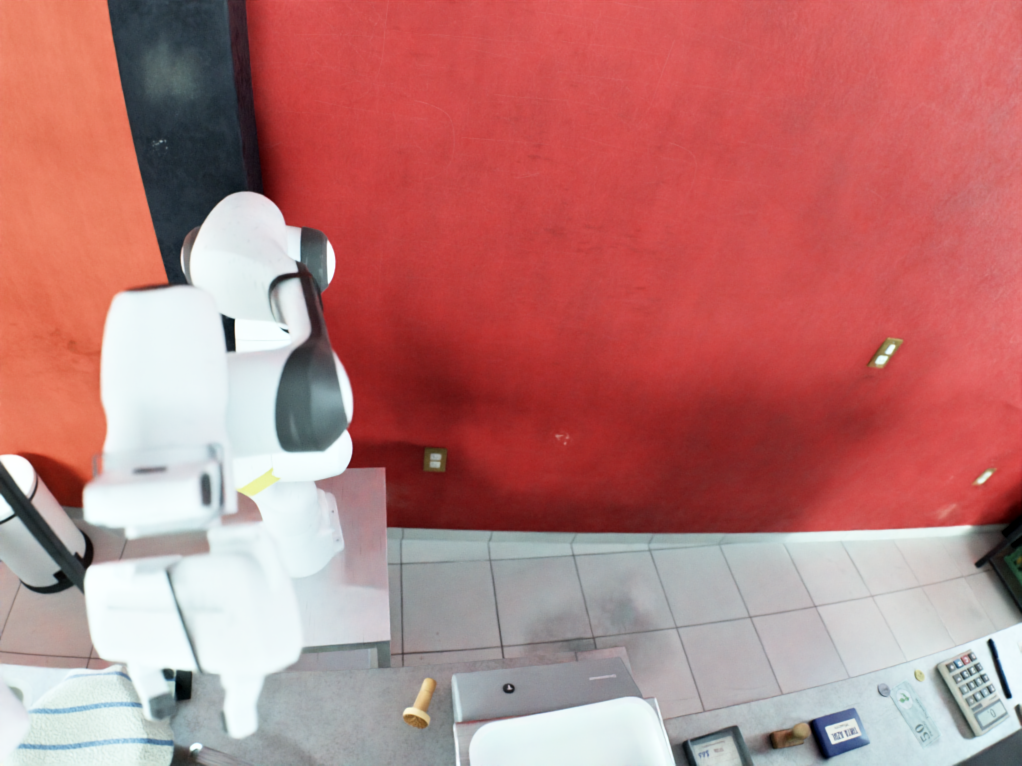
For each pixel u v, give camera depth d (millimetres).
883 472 2015
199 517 344
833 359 1541
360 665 1373
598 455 1764
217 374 371
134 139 842
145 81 782
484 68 940
